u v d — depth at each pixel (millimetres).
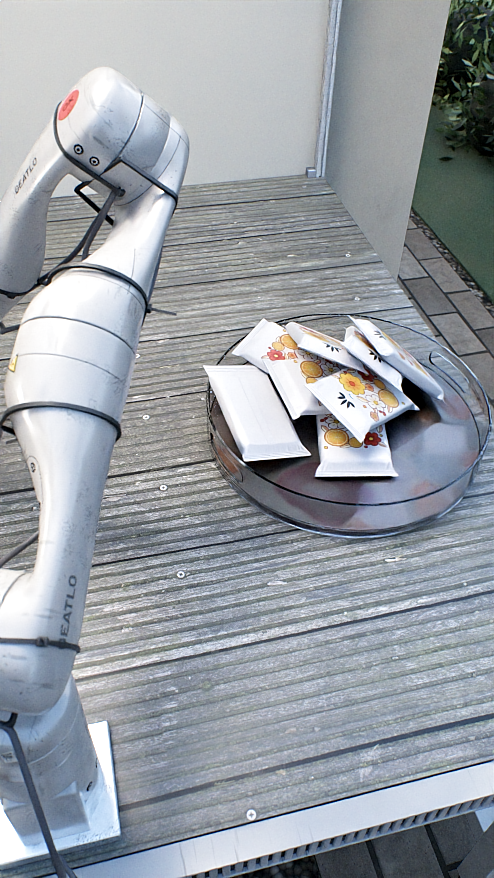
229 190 1612
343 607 876
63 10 1333
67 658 492
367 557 928
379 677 814
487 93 3433
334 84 1612
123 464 1031
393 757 753
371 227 1897
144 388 1145
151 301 1310
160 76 1452
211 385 1041
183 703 788
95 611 865
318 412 1017
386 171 1795
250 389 1046
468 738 768
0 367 1173
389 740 765
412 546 942
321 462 997
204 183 1631
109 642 837
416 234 3059
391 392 1050
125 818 706
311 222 1521
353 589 894
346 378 1021
